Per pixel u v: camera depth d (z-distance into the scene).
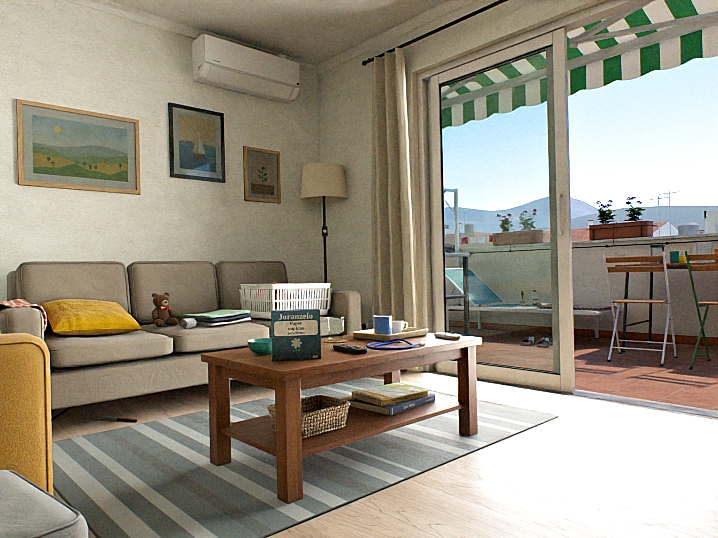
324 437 1.867
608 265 5.343
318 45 4.134
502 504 1.632
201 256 3.854
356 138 4.250
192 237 3.810
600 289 5.406
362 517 1.567
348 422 2.047
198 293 3.490
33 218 3.144
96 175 3.373
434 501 1.665
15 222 3.083
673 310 4.914
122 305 3.166
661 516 1.531
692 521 1.496
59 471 1.983
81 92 3.331
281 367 1.696
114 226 3.452
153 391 2.696
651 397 2.915
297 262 4.428
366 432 1.914
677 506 1.592
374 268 3.973
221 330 2.947
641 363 3.938
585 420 2.507
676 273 4.890
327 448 1.786
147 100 3.609
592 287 5.466
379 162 3.853
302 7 3.538
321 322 3.396
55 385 2.397
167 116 3.701
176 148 3.730
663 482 1.770
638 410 2.659
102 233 3.402
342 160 4.381
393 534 1.462
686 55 3.327
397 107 3.703
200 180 3.858
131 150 3.522
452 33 3.532
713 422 2.428
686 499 1.638
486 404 2.823
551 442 2.202
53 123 3.214
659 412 2.614
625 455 2.031
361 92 4.197
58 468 2.014
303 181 4.180
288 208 4.375
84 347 2.459
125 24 3.519
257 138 4.187
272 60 4.049
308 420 1.863
